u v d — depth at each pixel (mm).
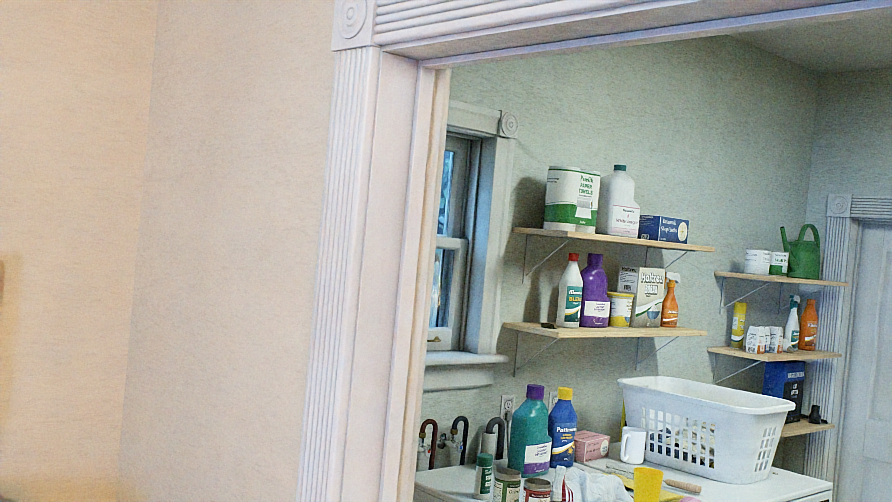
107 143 2156
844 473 4499
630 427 3194
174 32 2137
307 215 1659
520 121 3124
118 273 2197
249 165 1831
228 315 1859
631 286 3410
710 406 2967
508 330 3158
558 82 3244
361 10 1522
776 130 4343
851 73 4478
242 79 1874
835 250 4464
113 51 2151
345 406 1524
